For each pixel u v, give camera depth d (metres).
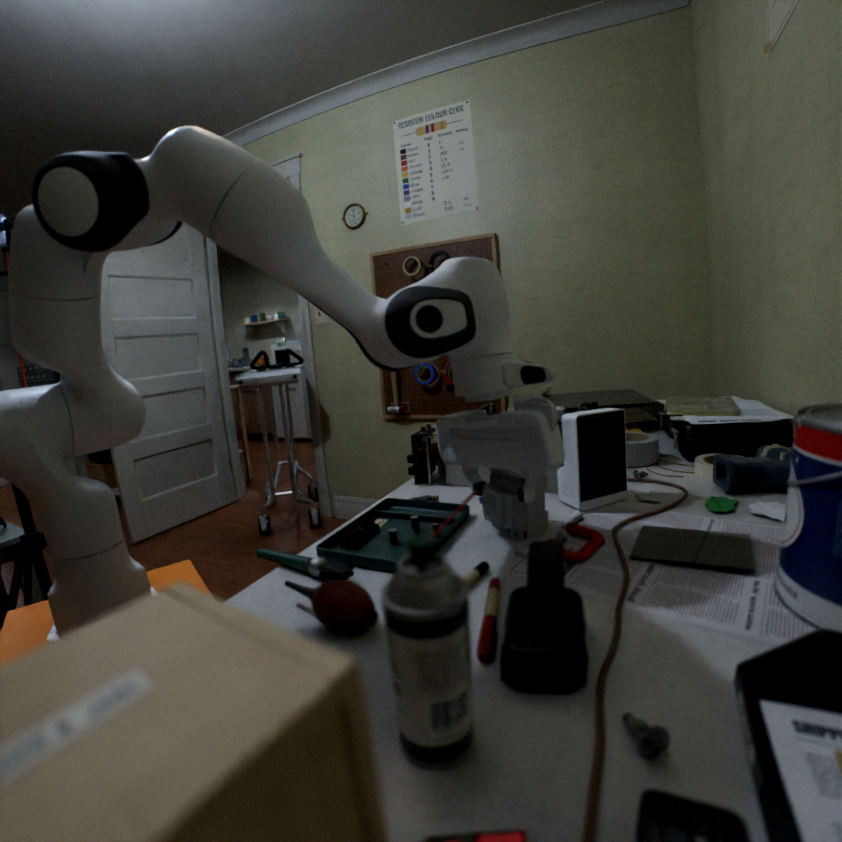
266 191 0.450
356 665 0.126
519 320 2.071
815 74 0.634
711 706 0.284
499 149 1.950
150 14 1.454
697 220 1.669
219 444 2.992
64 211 0.377
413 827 0.225
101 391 0.565
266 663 0.125
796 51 0.692
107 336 2.265
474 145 1.993
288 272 0.537
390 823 0.228
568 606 0.374
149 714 0.103
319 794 0.113
